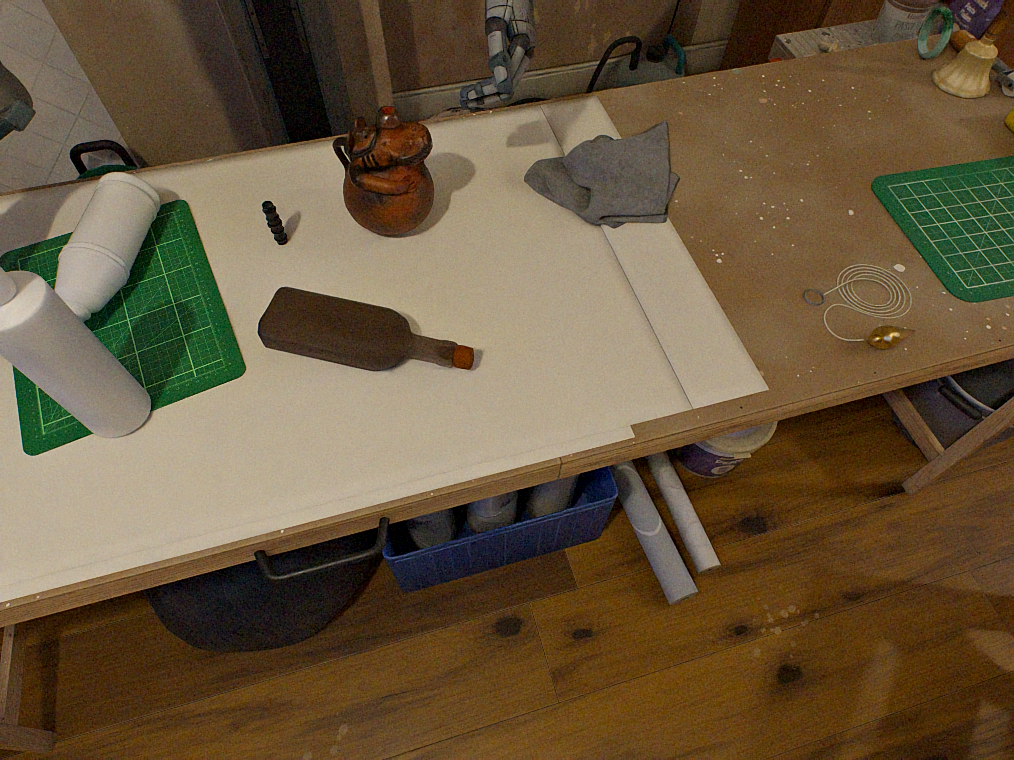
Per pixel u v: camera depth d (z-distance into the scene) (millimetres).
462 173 847
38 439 630
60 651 1216
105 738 1140
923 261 773
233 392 664
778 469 1432
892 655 1227
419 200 731
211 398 660
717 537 1347
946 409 1318
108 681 1189
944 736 1155
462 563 1205
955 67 942
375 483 612
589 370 683
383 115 660
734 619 1259
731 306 733
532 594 1281
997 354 720
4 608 548
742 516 1372
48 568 566
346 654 1218
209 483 610
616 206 775
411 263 762
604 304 732
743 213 814
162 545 578
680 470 1428
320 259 764
